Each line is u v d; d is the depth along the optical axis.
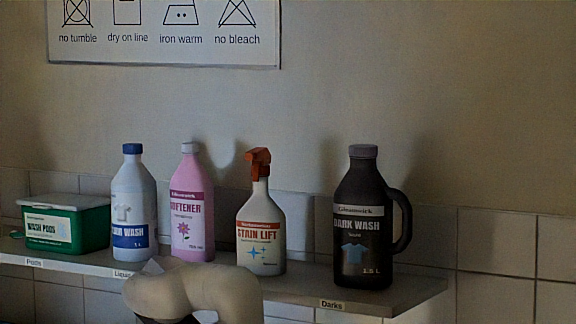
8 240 2.544
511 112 2.060
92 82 2.553
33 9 2.614
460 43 2.092
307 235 2.309
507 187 2.083
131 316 2.579
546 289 2.064
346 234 2.067
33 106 2.654
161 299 1.848
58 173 2.634
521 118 2.051
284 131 2.312
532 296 2.079
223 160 2.399
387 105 2.185
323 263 2.287
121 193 2.292
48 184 2.654
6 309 2.781
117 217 2.307
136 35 2.465
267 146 2.338
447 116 2.125
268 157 2.183
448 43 2.104
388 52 2.169
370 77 2.196
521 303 2.092
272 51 2.294
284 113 2.306
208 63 2.378
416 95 2.151
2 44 2.678
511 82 2.052
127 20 2.472
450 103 2.118
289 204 2.321
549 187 2.042
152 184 2.311
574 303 2.040
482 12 2.062
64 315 2.684
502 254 2.098
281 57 2.292
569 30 1.985
